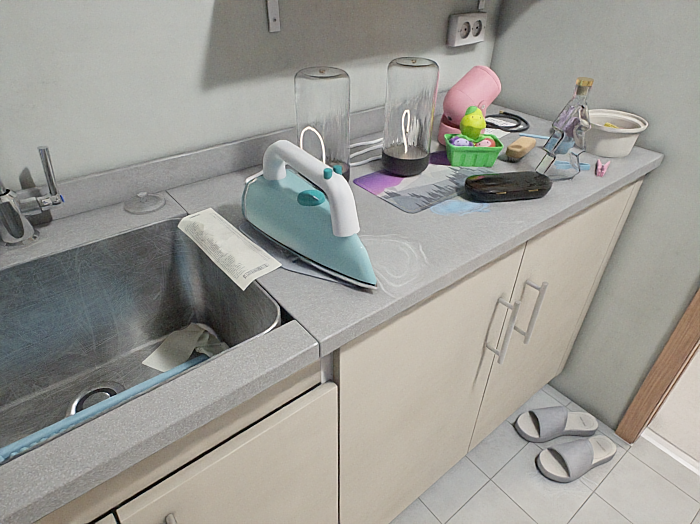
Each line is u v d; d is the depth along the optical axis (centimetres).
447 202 85.4
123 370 81.4
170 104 81.8
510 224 79.2
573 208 86.8
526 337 99.6
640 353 128.7
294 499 74.6
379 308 60.8
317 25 92.7
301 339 55.8
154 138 82.8
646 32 101.1
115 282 77.6
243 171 94.8
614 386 139.0
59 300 73.1
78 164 77.0
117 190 81.6
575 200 86.9
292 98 96.8
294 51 92.2
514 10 122.0
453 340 85.3
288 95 95.9
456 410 104.4
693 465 135.8
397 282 65.4
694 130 100.6
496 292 87.6
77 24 68.4
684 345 117.5
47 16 65.9
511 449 138.9
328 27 94.5
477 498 126.7
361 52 102.5
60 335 75.6
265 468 64.8
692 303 112.4
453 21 113.7
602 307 132.6
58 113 72.0
